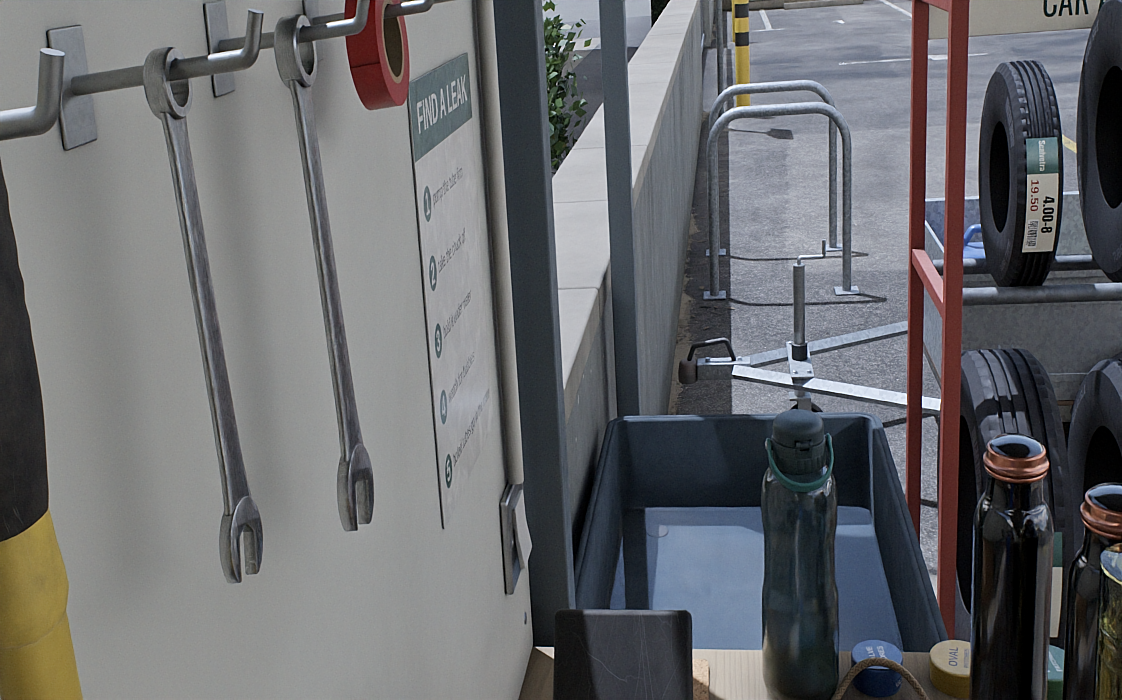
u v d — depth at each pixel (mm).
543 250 1265
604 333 2417
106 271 448
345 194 727
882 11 20753
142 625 469
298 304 645
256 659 579
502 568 1185
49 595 318
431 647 907
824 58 15023
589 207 2939
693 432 2223
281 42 531
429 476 912
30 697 317
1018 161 2335
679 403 4702
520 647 1273
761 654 1299
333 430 697
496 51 1223
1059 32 15505
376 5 642
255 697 577
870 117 10596
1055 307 3479
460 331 1015
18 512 309
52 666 322
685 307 5839
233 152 565
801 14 21610
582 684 747
